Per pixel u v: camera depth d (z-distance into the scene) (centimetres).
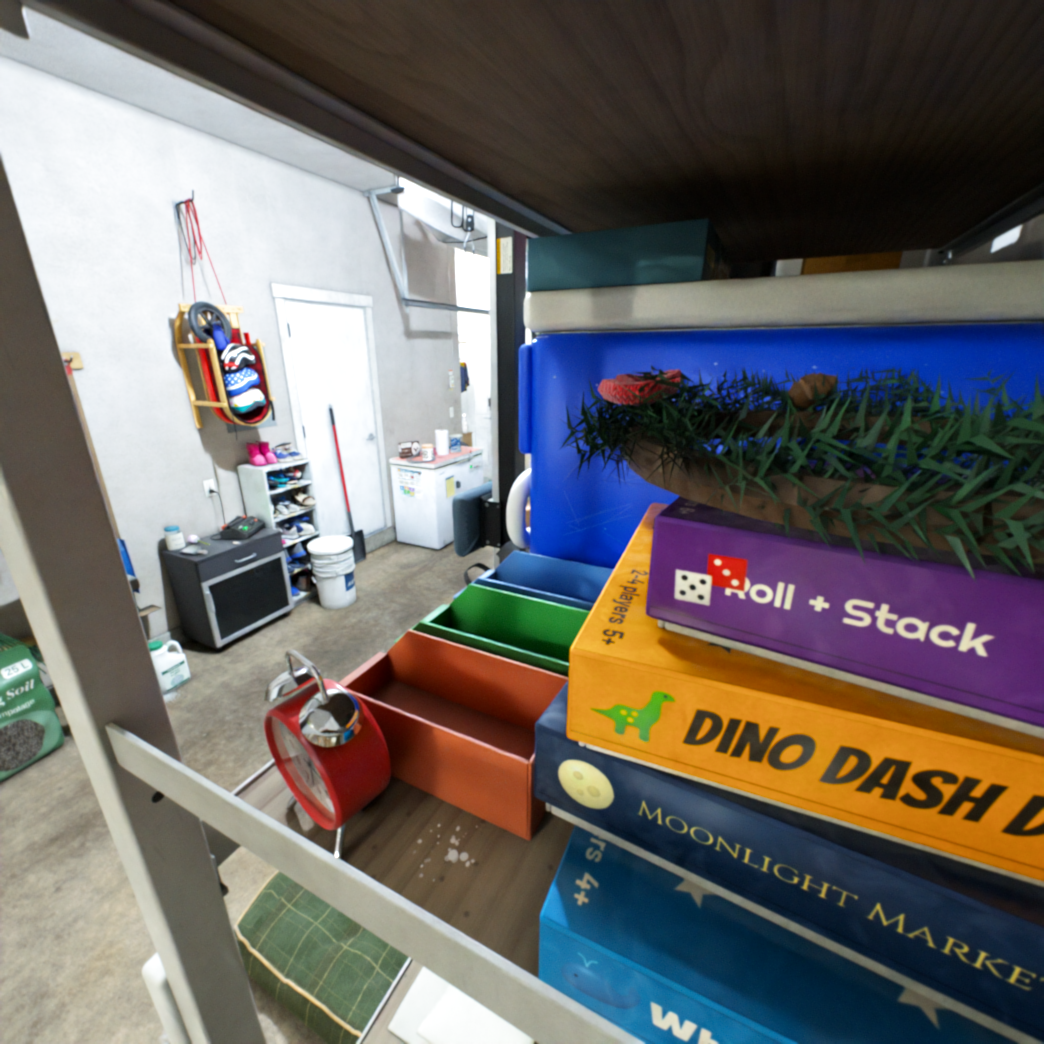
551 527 72.7
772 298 51.9
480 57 32.6
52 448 25.2
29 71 227.5
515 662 46.0
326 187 376.8
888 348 48.8
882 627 20.5
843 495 16.7
